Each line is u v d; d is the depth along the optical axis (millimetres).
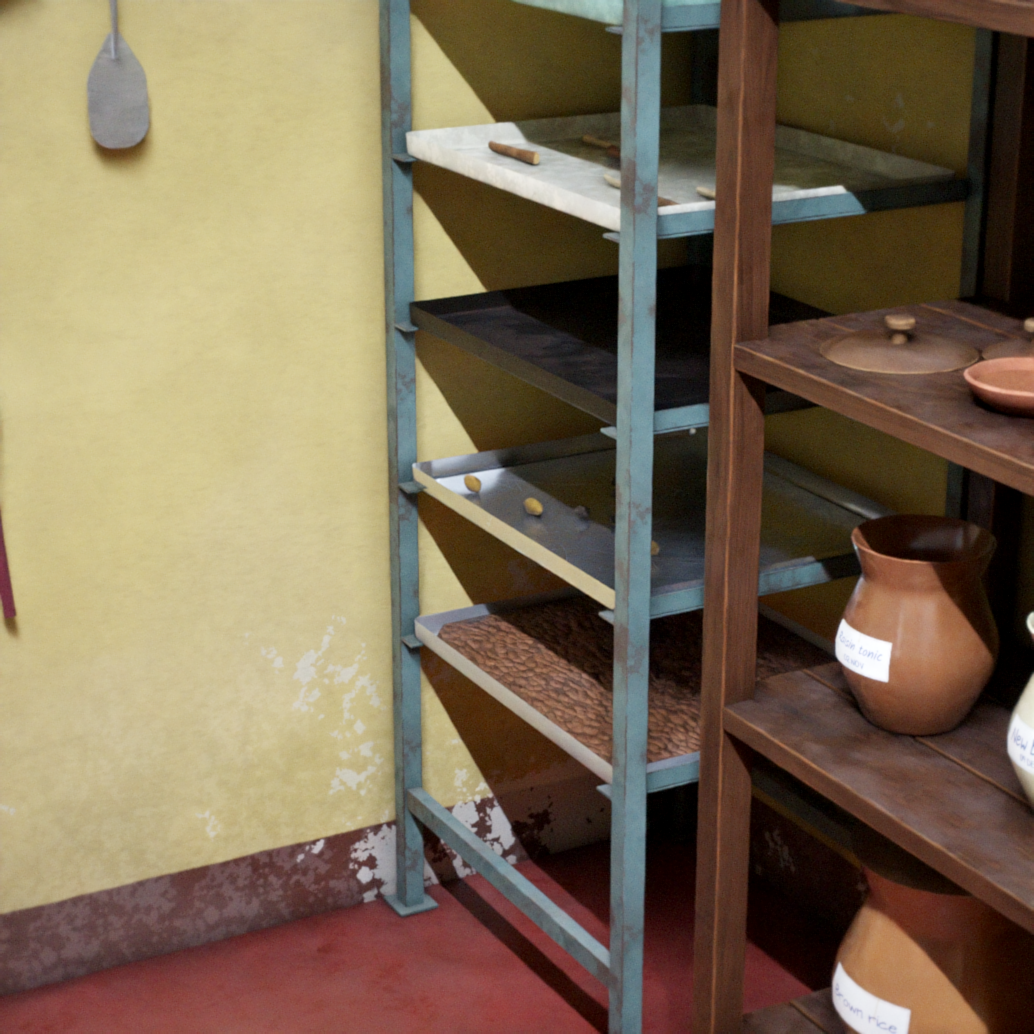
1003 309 2604
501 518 2963
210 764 3144
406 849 3280
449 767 3336
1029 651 2759
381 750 3271
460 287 3112
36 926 3089
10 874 3048
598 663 3006
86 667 3012
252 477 3047
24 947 3090
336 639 3182
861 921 2611
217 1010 3060
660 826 3547
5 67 2732
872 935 2581
